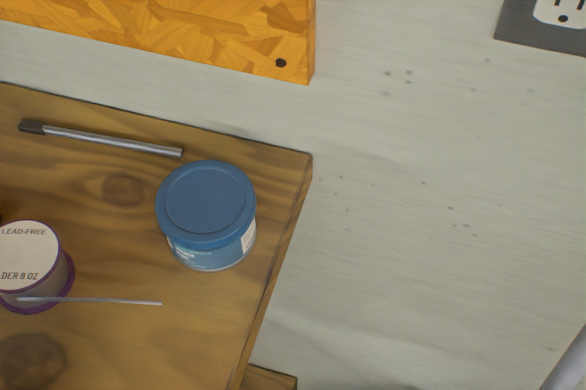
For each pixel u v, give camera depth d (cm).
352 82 51.4
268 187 57.8
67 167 59.1
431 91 49.8
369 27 46.7
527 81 46.5
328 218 68.0
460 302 74.1
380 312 81.7
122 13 49.7
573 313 69.2
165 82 57.9
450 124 52.1
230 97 57.1
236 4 45.8
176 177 52.4
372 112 53.5
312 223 69.6
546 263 63.4
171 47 51.2
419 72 48.7
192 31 49.1
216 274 53.4
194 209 50.9
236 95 56.6
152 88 59.1
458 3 43.0
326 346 95.2
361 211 65.3
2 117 62.1
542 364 80.5
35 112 62.4
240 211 50.8
